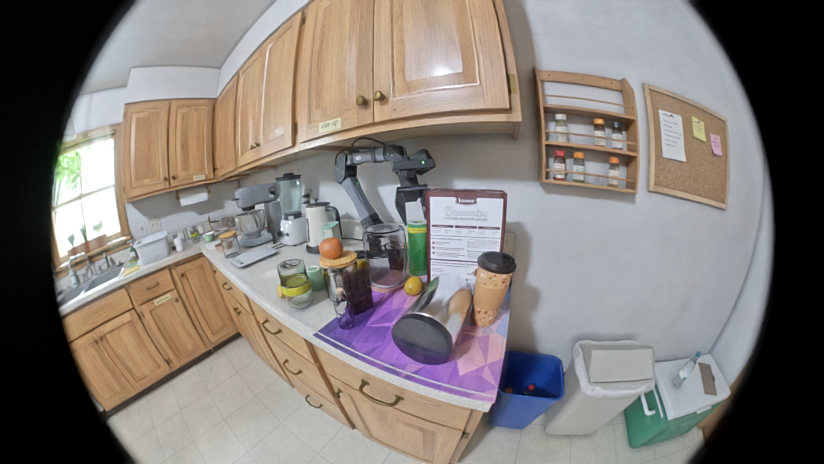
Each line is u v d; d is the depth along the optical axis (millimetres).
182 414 452
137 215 745
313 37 544
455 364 336
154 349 563
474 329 425
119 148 456
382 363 345
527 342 854
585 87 483
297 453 575
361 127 587
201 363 931
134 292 512
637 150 406
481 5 314
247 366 1075
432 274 569
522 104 618
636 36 259
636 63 322
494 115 427
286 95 670
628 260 563
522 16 473
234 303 897
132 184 575
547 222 700
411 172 653
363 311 503
